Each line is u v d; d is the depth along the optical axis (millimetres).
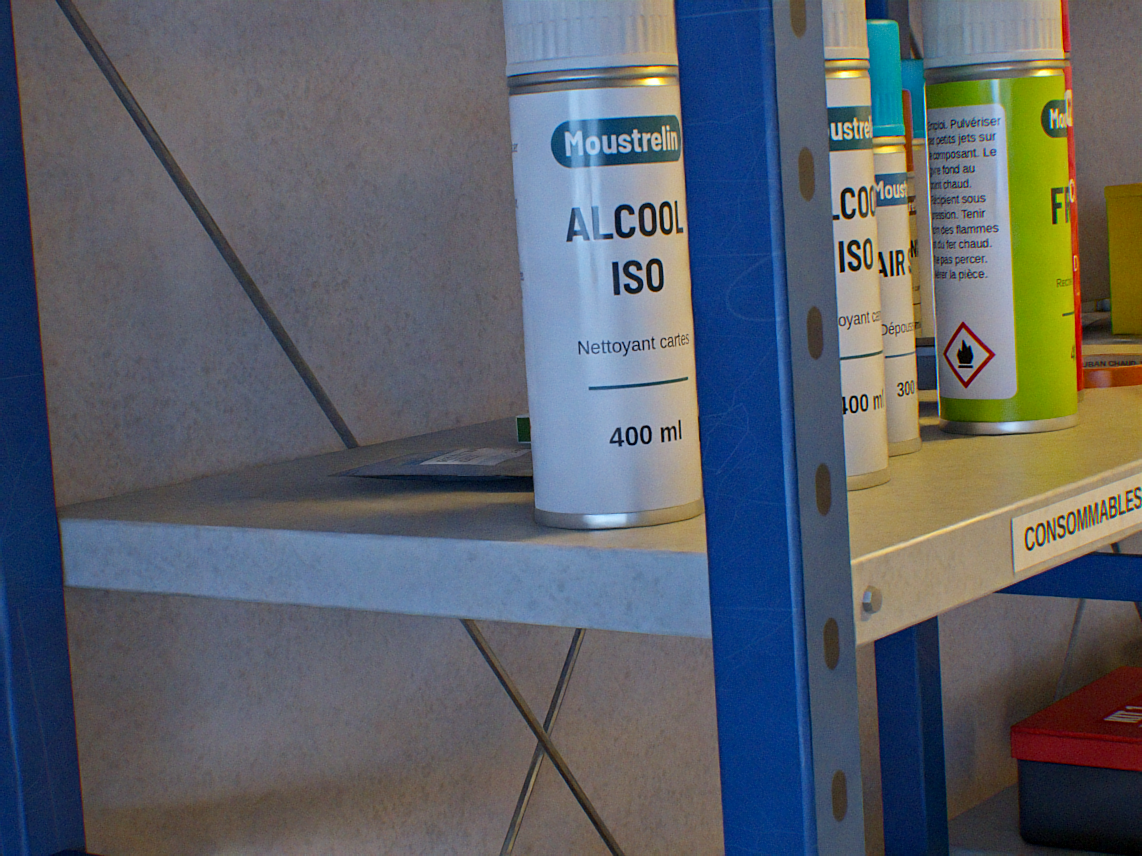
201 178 1164
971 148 1047
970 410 1064
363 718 1268
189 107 1157
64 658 983
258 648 1202
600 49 835
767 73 709
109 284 1116
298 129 1221
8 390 957
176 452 1153
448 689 1327
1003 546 846
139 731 1136
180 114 1152
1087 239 2027
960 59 1044
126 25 1123
